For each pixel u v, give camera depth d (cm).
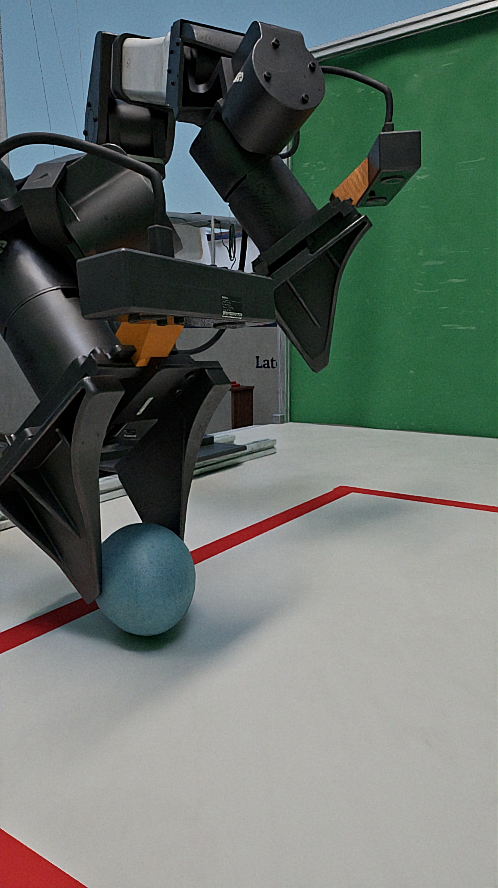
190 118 51.5
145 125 71.6
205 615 38.1
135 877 19.6
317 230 50.0
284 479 74.9
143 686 30.4
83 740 26.3
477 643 34.5
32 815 22.2
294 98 42.7
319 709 28.4
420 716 27.8
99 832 21.4
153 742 26.2
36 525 34.4
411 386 112.6
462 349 106.5
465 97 100.7
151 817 22.0
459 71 100.7
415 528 55.3
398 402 113.8
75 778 24.0
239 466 82.7
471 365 105.9
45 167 36.0
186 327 450.7
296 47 43.8
